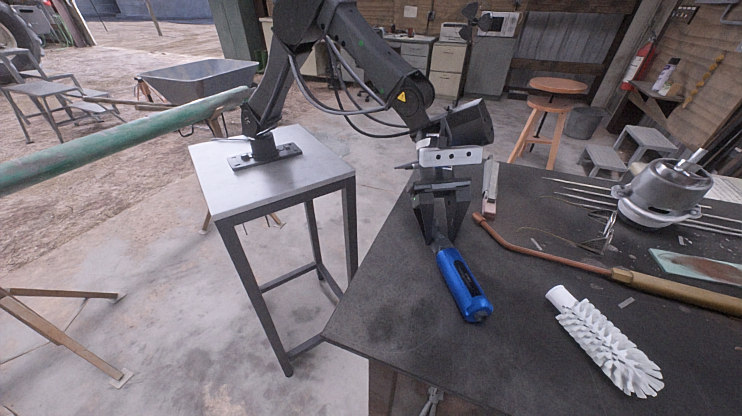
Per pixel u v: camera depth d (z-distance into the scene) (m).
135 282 1.422
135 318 1.265
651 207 0.537
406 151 2.689
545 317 0.407
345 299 0.426
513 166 0.776
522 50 4.119
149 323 1.247
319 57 4.650
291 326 1.246
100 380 1.061
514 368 0.350
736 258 0.507
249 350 1.159
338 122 3.283
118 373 1.050
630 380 0.309
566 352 0.367
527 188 0.686
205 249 1.614
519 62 4.056
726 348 0.374
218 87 2.540
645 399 0.325
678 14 2.344
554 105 2.082
